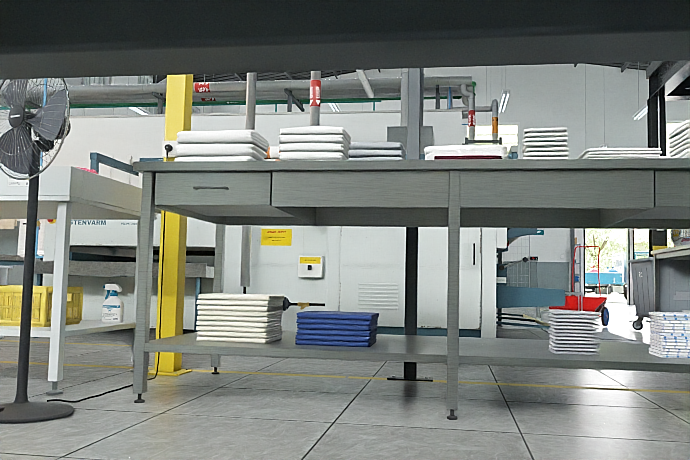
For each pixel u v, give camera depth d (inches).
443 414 94.35
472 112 322.47
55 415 85.30
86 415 88.26
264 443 75.08
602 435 83.10
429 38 9.44
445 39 9.43
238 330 102.67
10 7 10.43
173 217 130.27
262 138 109.24
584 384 127.12
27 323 88.45
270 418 88.92
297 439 77.35
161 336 128.77
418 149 130.23
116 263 194.49
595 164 89.48
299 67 10.78
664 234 379.75
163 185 100.03
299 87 336.62
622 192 89.80
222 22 9.86
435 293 184.35
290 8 9.72
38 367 133.83
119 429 80.46
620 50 9.69
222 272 131.25
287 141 102.76
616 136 745.86
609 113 748.95
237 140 104.48
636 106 745.04
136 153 349.44
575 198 90.68
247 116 198.71
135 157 349.35
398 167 93.56
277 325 108.70
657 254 264.77
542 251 748.60
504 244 183.46
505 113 766.79
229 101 371.25
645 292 283.60
